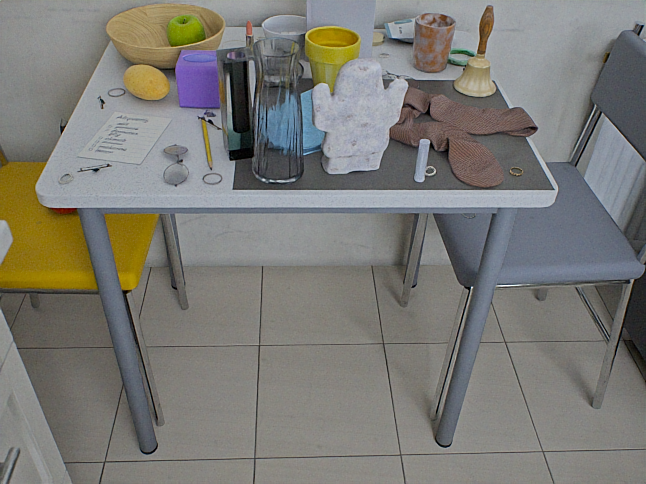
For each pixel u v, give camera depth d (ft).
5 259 4.006
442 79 4.209
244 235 6.134
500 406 5.207
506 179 3.326
